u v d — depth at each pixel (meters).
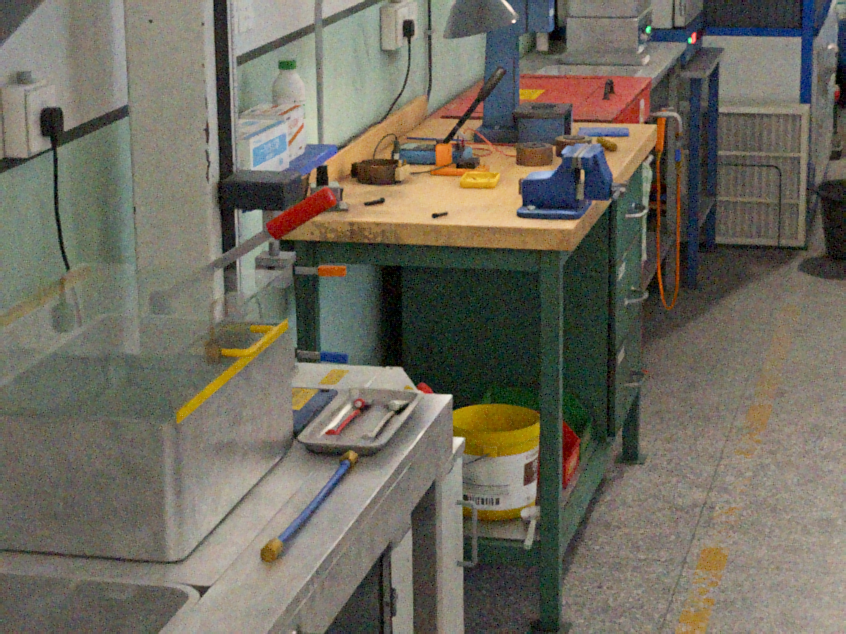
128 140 3.550
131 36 3.316
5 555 2.543
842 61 10.520
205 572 2.482
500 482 4.537
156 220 3.382
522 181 4.333
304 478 2.795
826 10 8.105
